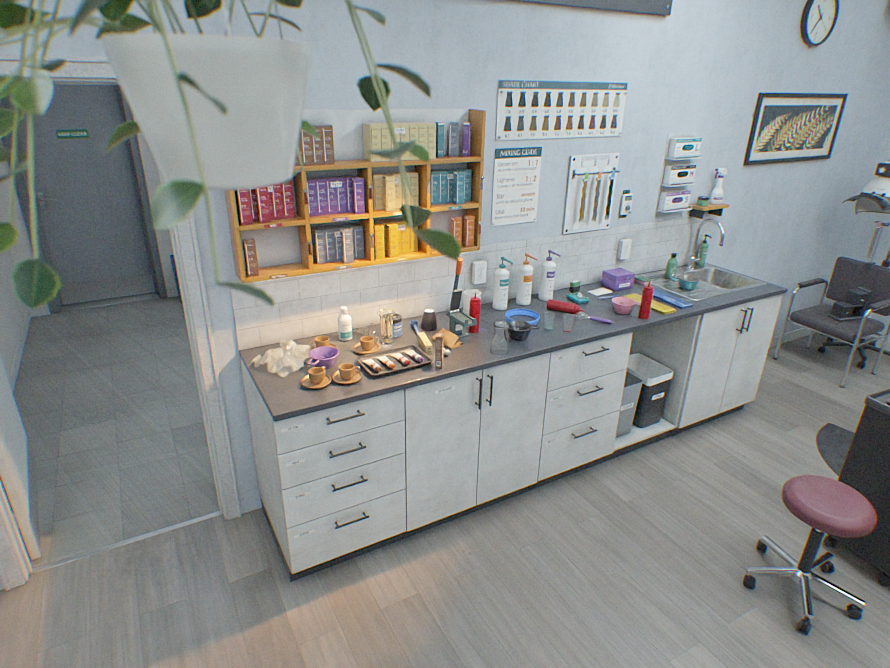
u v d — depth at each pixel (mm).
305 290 2696
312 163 2398
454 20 2586
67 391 4067
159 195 396
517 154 3005
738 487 3257
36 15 424
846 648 2337
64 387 4116
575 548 2808
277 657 2250
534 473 3062
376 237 2655
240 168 512
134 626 2361
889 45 4280
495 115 2864
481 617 2437
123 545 2762
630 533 2908
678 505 3108
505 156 2973
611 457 3471
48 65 550
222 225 2416
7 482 2482
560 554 2770
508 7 2690
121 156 5300
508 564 2706
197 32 2126
